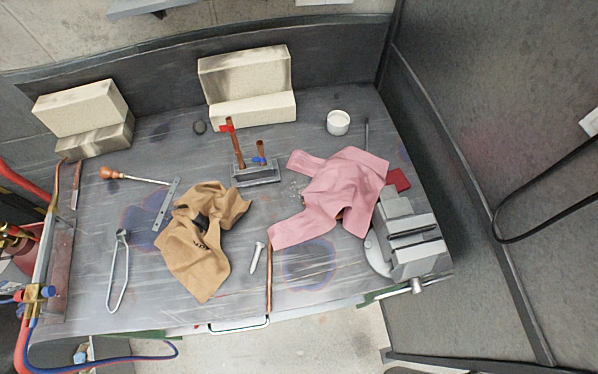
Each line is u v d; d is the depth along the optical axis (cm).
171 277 59.0
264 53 67.8
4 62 57.4
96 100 62.5
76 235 62.3
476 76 48.0
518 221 44.2
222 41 66.2
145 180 69.4
